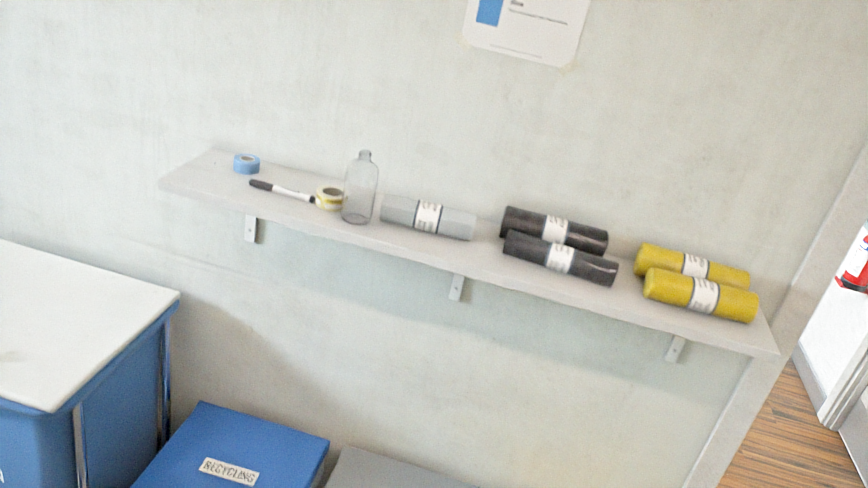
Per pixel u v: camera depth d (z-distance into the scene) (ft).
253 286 5.188
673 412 4.915
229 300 5.296
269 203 4.123
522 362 4.991
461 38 4.046
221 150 4.671
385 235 4.062
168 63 4.510
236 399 5.756
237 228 4.982
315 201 4.251
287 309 5.219
